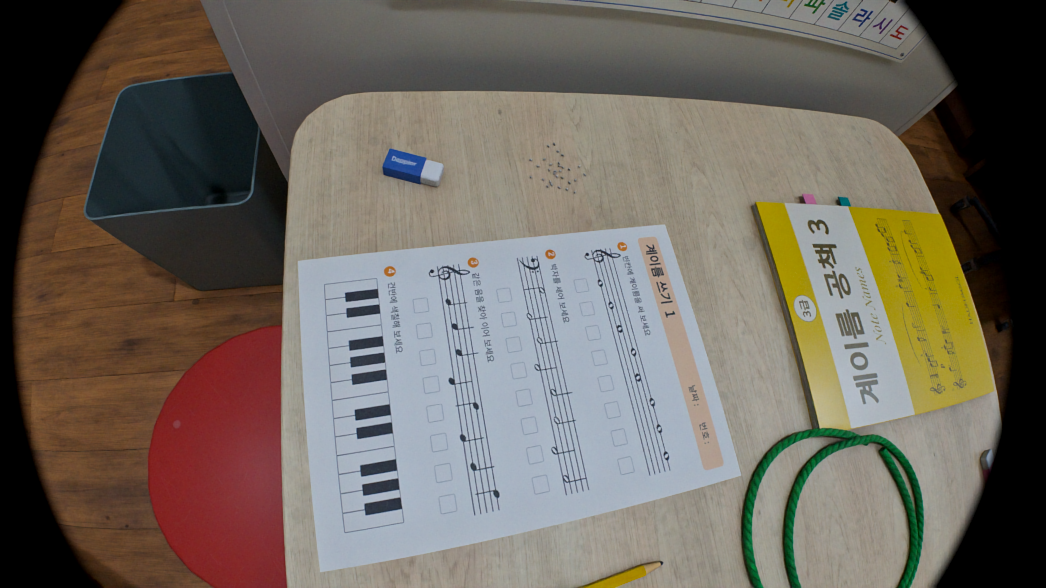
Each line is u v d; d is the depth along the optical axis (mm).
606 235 357
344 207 330
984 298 1196
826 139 445
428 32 356
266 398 489
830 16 364
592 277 342
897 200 436
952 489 334
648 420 312
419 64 386
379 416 285
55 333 754
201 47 1027
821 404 330
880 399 341
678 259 361
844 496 317
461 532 270
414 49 370
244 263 744
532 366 312
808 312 356
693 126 414
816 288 366
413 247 328
